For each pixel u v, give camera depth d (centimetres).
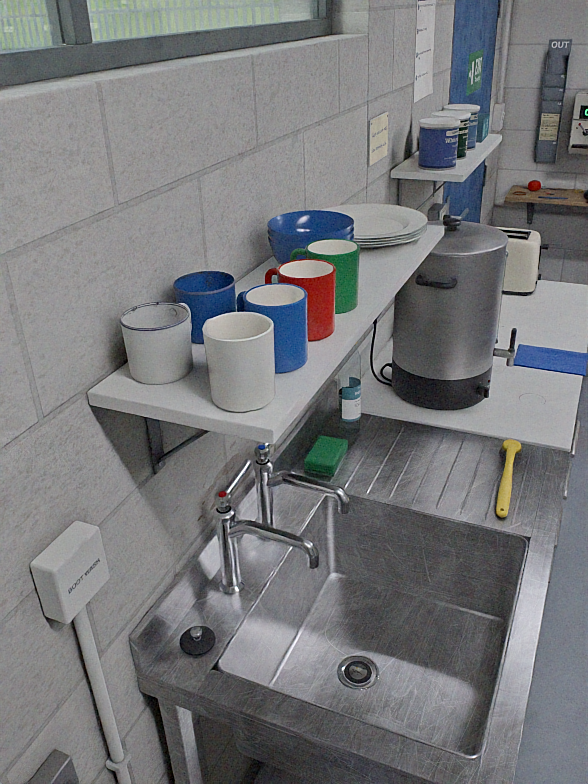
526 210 375.3
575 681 210.6
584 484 294.5
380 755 97.5
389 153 190.4
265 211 127.1
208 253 111.1
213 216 110.5
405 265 125.4
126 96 86.3
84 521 93.1
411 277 164.5
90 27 91.0
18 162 72.4
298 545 114.1
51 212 78.0
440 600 150.6
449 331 165.7
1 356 74.8
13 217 73.0
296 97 130.9
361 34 159.2
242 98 112.6
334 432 170.6
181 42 109.9
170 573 117.1
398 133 195.0
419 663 137.3
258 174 122.1
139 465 103.1
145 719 117.5
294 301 92.7
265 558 133.1
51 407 83.4
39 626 88.0
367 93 166.3
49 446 84.3
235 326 85.2
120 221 89.5
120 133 86.5
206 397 86.2
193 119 100.7
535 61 341.0
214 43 118.6
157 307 92.7
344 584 156.6
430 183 239.3
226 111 108.7
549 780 184.1
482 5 270.5
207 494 124.8
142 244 94.6
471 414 175.6
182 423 84.4
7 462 78.2
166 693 110.8
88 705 101.1
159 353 86.9
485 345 170.5
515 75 347.4
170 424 109.2
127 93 86.4
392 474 154.9
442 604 150.3
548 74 338.0
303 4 152.3
